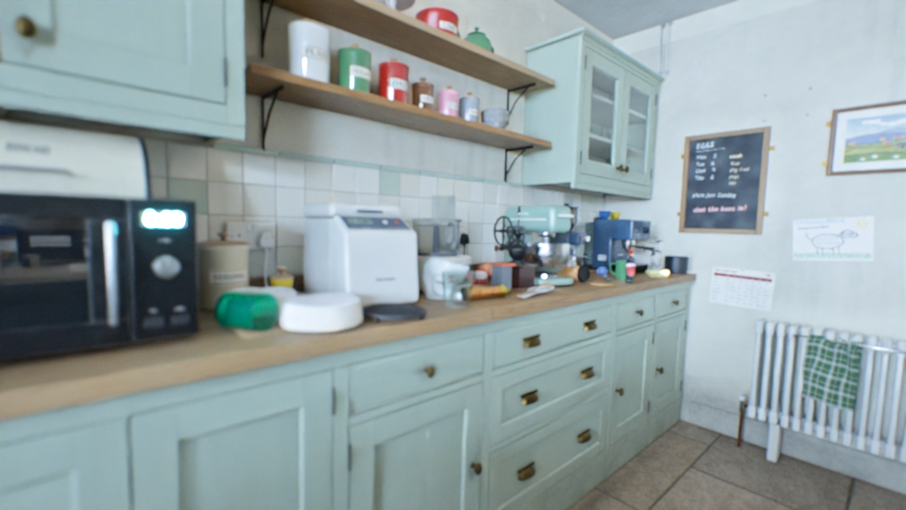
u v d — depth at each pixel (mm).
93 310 753
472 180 2030
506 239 2025
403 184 1764
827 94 2065
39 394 616
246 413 846
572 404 1708
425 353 1155
